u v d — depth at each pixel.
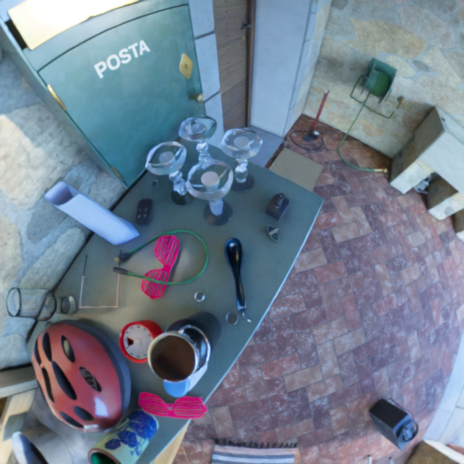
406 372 0.872
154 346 0.162
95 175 0.363
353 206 1.476
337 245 1.343
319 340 1.073
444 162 0.946
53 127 0.221
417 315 1.051
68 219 0.347
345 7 0.789
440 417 0.578
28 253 0.273
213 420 0.868
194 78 0.320
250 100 1.595
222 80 1.144
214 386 0.280
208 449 0.759
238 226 0.411
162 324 0.330
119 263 0.376
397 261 1.254
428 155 1.023
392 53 0.886
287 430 0.811
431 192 1.450
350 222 1.417
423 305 1.076
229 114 1.498
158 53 0.220
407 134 1.365
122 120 0.248
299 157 1.678
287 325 1.131
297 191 0.444
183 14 0.197
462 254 1.205
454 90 0.720
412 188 1.549
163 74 0.256
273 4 0.753
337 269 1.267
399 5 0.527
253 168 0.475
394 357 0.946
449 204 1.179
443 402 0.643
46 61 0.104
